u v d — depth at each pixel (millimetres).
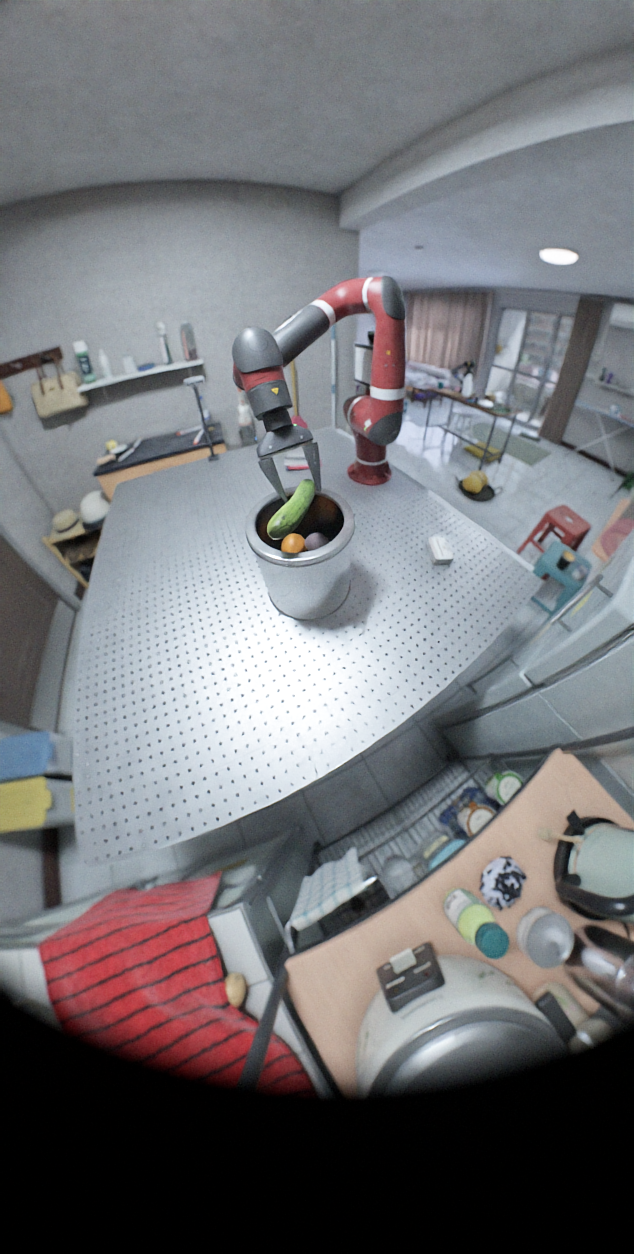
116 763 281
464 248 1983
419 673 490
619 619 274
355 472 1148
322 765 342
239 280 1246
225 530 859
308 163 832
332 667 506
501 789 403
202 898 161
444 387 3150
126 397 1264
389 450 3192
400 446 3291
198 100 374
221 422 1656
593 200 702
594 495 2410
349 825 599
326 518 675
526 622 1320
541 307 3121
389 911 149
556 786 272
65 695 826
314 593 528
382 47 249
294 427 490
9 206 456
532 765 442
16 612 768
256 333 428
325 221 1245
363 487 1085
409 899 163
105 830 181
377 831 578
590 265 1529
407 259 2681
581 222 942
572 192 710
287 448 498
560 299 2822
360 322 5293
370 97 433
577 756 326
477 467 2884
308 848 523
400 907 153
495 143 449
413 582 698
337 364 1845
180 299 1152
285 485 1092
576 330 2680
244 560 755
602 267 1470
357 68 321
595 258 1354
